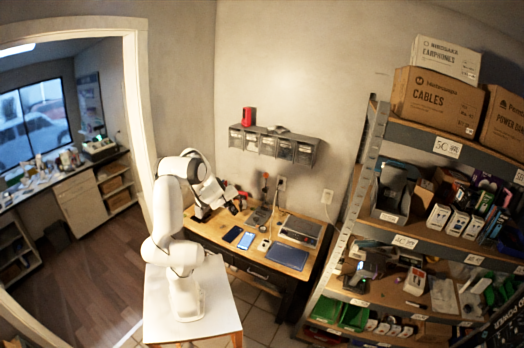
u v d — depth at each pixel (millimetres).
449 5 538
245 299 1723
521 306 302
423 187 704
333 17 934
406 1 692
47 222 1871
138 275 1807
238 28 1215
